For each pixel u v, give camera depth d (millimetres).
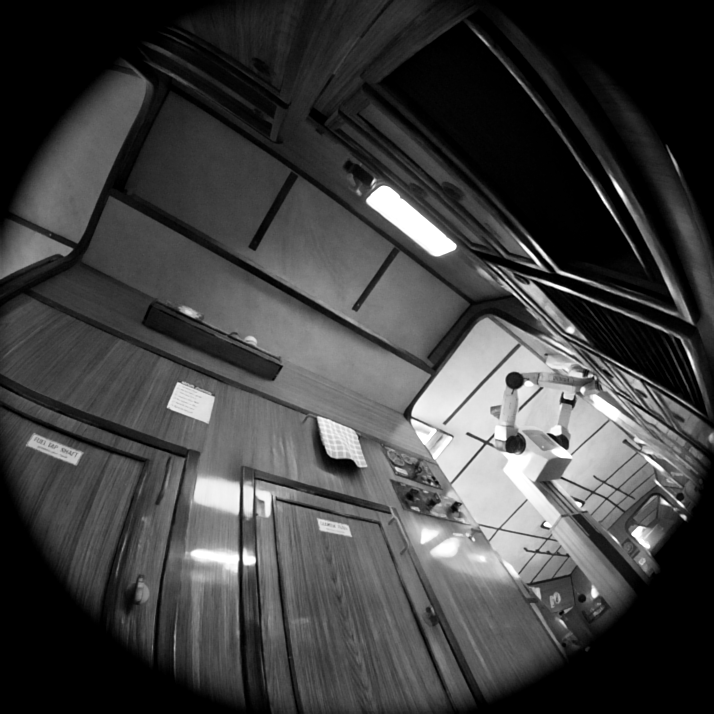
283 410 1308
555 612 4396
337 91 439
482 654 776
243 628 535
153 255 1381
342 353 1842
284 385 1499
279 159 1442
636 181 221
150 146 1301
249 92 650
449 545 1164
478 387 2469
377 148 509
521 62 360
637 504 4600
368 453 1419
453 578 1009
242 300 1572
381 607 749
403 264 1837
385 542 969
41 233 1323
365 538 938
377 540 959
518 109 387
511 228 472
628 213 461
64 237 1370
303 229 1630
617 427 3254
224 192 1468
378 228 1679
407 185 620
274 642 543
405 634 712
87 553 477
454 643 755
